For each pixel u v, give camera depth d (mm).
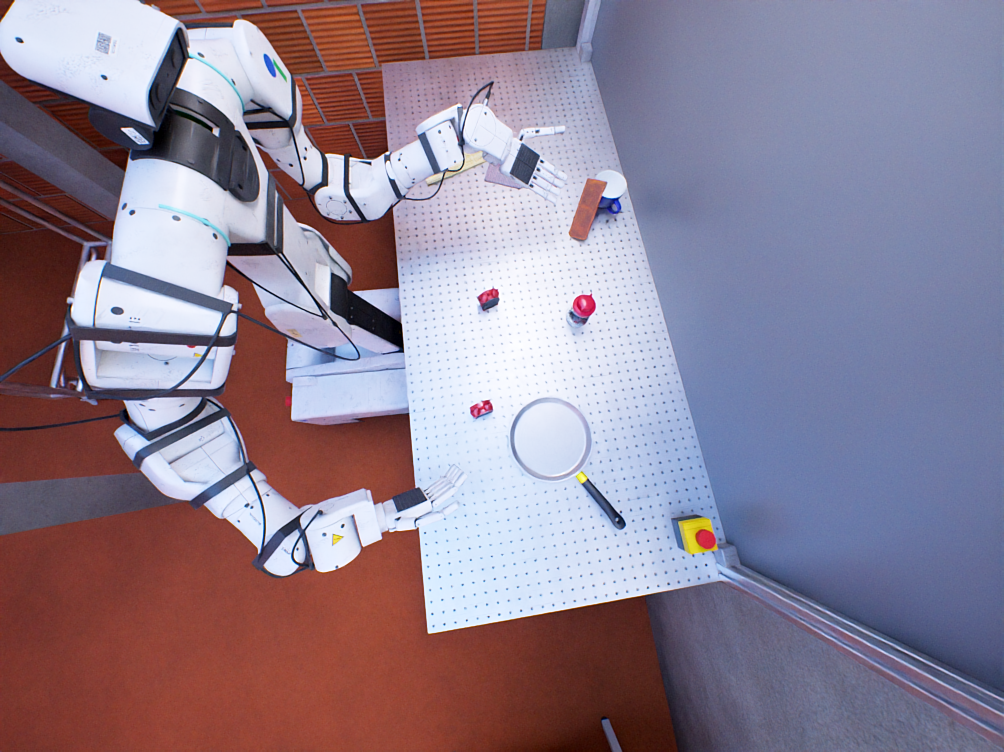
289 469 1517
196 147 399
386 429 1569
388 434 1563
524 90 1108
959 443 364
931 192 359
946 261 355
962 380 355
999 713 331
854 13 402
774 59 510
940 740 443
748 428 670
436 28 1196
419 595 1406
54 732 1265
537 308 920
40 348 1629
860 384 456
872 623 480
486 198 1003
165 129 388
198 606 1379
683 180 760
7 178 1483
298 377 1213
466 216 987
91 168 1206
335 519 538
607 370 882
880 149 397
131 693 1302
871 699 529
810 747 661
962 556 373
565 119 1082
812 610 544
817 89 456
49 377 1596
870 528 467
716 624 929
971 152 326
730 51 586
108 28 298
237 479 557
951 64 330
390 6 1118
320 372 1226
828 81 442
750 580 670
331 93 1356
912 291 387
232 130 449
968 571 370
